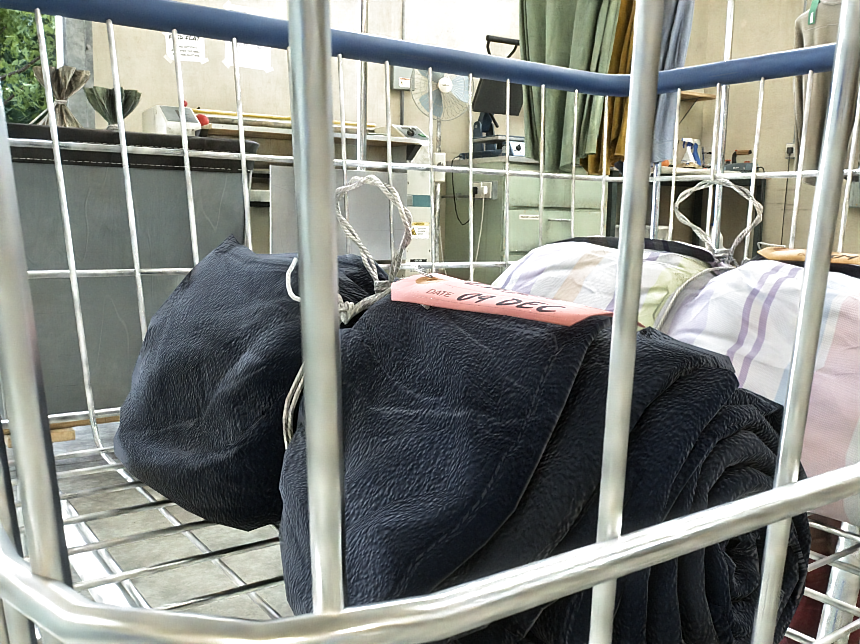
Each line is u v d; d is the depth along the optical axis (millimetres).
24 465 83
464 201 4715
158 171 1607
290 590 282
